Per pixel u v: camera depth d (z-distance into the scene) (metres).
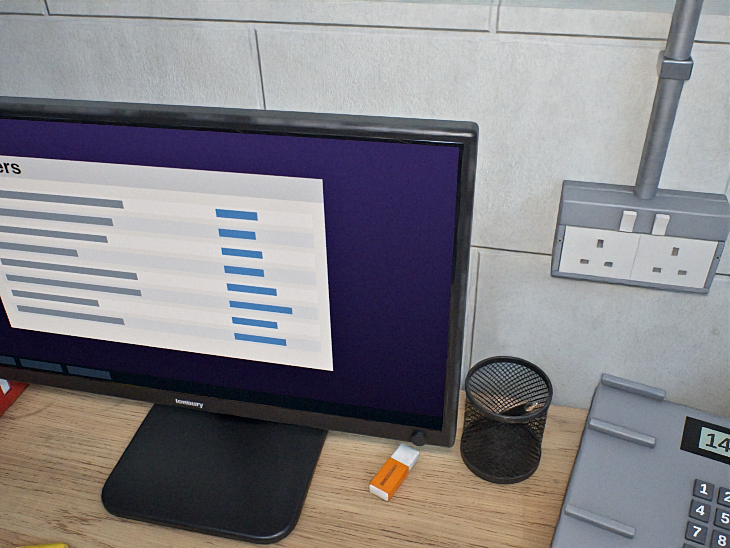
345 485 0.665
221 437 0.704
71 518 0.643
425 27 0.590
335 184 0.457
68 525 0.637
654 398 0.644
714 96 0.562
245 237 0.496
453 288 0.481
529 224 0.678
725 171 0.597
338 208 0.466
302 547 0.612
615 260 0.629
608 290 0.699
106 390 0.623
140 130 0.468
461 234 0.457
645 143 0.583
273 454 0.684
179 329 0.560
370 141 0.435
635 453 0.615
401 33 0.598
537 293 0.724
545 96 0.599
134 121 0.466
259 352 0.554
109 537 0.625
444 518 0.631
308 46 0.627
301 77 0.647
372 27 0.602
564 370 0.777
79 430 0.733
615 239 0.616
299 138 0.445
